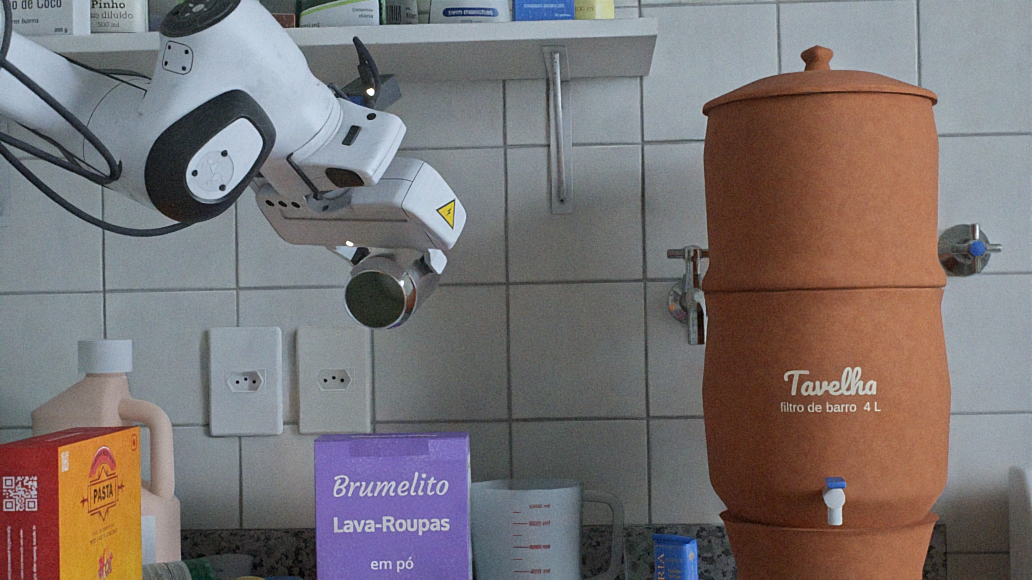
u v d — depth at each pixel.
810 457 1.311
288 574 1.625
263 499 1.650
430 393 1.641
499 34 1.401
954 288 1.612
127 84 1.183
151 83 1.131
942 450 1.356
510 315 1.638
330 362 1.638
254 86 1.141
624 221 1.632
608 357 1.631
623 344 1.630
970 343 1.610
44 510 1.155
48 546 1.154
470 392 1.639
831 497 1.271
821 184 1.314
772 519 1.349
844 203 1.313
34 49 1.131
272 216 1.328
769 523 1.355
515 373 1.636
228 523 1.652
